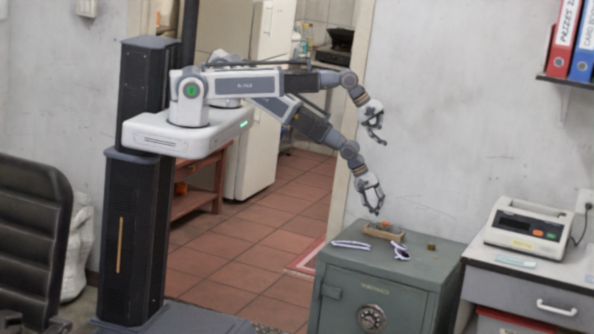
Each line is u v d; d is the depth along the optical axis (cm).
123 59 317.9
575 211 339.5
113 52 403.0
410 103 357.3
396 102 359.4
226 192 569.9
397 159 364.7
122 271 336.0
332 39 705.1
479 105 347.3
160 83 319.2
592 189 338.6
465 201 358.1
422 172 362.0
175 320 356.0
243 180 563.5
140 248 333.6
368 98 311.2
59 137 424.7
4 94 428.3
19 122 431.4
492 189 352.9
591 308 300.7
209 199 536.0
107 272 337.8
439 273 327.6
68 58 412.7
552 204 345.5
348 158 332.0
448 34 345.5
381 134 364.8
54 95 420.3
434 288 320.5
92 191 424.7
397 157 364.5
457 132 352.9
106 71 406.7
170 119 306.3
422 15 347.6
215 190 546.1
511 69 339.7
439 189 361.0
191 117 300.9
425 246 351.9
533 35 333.9
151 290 346.5
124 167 324.8
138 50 314.5
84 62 410.0
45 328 256.5
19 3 415.9
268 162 592.6
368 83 361.9
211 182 572.3
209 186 573.5
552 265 314.6
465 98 348.7
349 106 365.9
